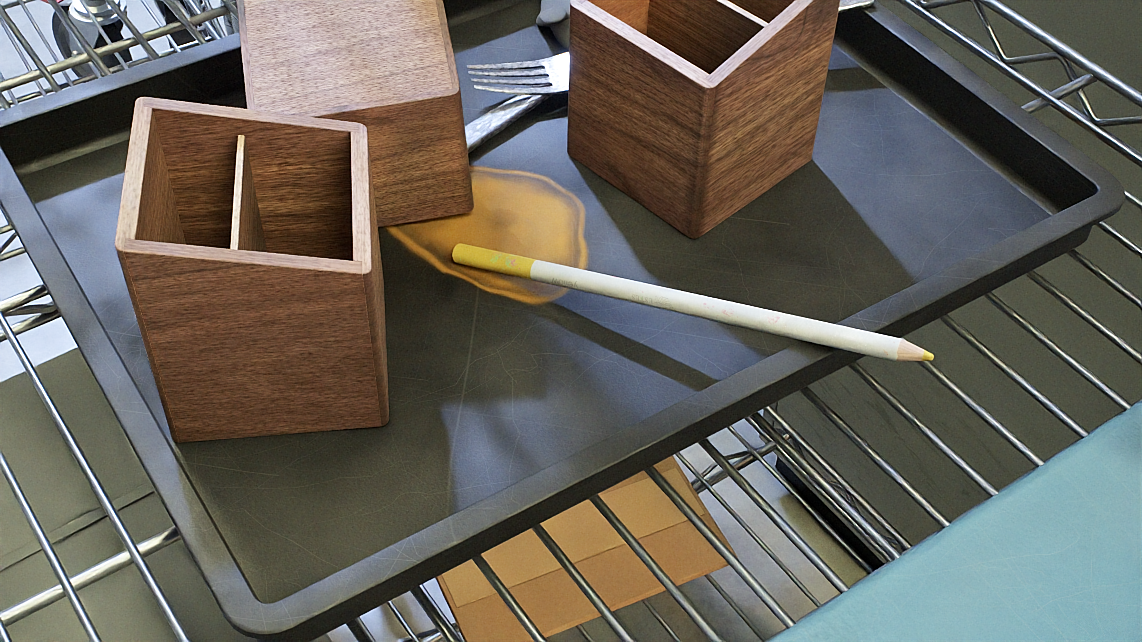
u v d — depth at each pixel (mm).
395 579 457
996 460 1070
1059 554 308
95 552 761
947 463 1124
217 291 469
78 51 1741
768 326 526
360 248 479
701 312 538
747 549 1336
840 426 539
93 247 593
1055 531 312
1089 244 900
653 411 537
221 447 522
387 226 604
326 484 511
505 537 494
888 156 642
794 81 587
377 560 458
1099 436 331
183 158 520
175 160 520
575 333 564
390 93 535
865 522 508
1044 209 618
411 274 585
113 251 592
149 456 486
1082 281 918
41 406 830
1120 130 841
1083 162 601
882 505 1229
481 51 692
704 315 538
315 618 445
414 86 537
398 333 562
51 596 487
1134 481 322
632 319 569
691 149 571
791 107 597
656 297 545
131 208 465
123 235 456
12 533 768
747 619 974
